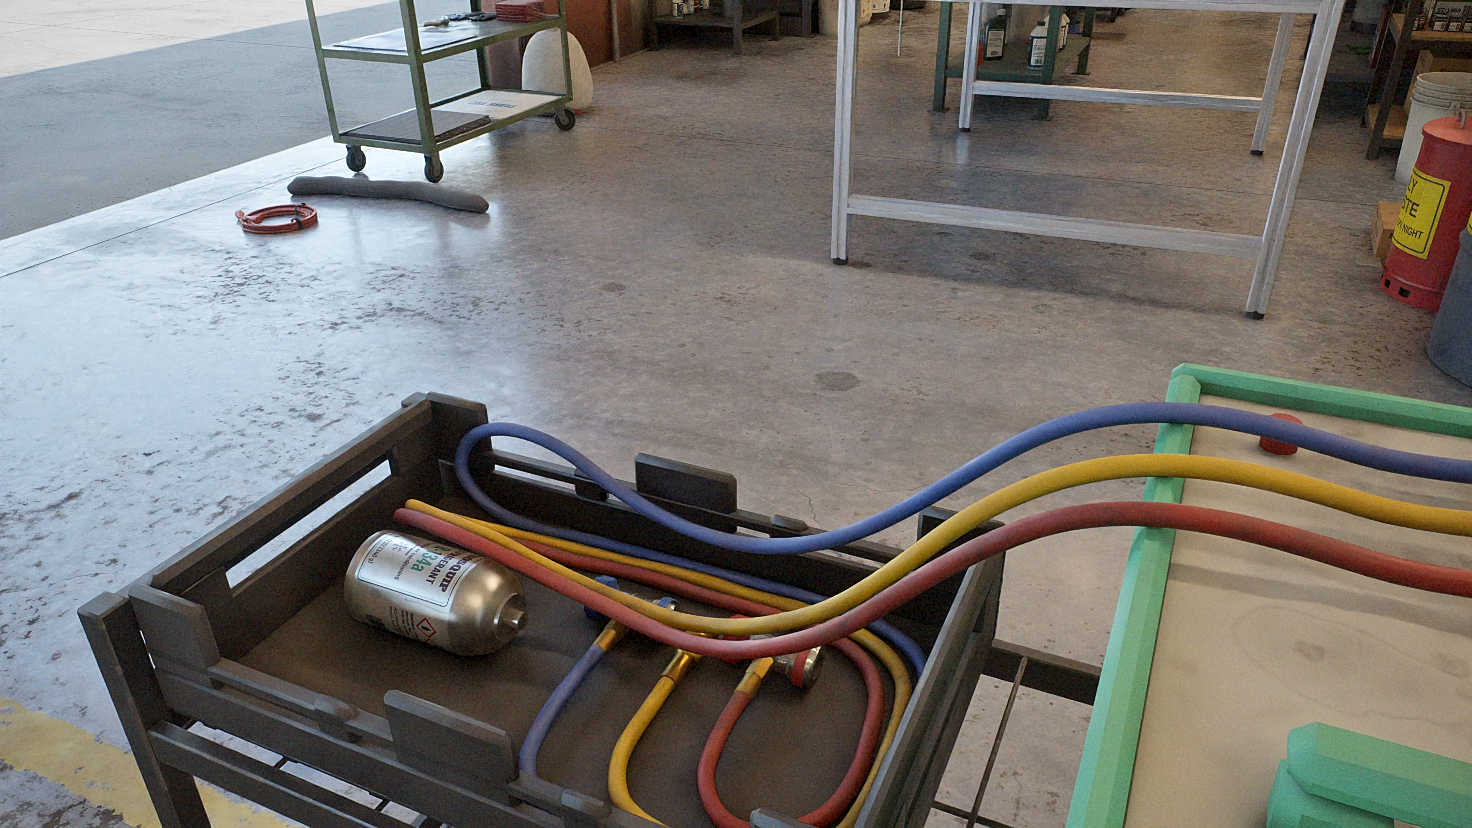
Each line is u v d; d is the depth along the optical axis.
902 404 2.597
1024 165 4.404
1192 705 0.386
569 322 3.072
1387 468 0.503
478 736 0.559
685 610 0.775
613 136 4.957
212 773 0.684
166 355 2.923
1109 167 4.353
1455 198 2.892
